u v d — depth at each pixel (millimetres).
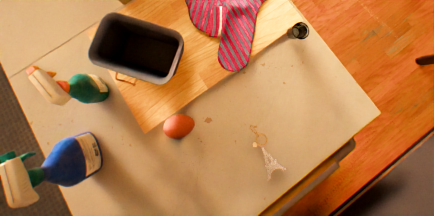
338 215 786
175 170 714
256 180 706
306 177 777
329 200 1455
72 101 762
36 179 509
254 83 771
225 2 814
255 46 795
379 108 1577
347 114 747
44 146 731
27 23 823
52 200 1461
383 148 1520
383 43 1677
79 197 698
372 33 1694
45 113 754
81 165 624
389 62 1646
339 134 734
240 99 760
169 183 706
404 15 1723
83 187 704
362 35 1691
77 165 614
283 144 728
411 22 1711
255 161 718
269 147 727
